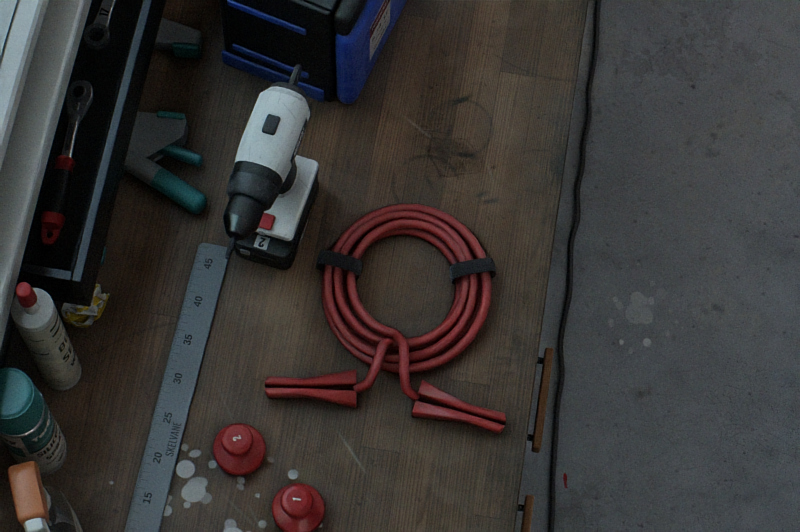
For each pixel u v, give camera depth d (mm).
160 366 2141
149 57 2179
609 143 3425
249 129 2034
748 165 3455
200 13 2341
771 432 3247
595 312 3284
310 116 2308
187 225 2220
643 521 3141
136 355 2141
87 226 2009
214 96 2296
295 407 2151
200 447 2110
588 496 3143
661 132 3453
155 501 2068
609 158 3413
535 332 2242
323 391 2140
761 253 3386
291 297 2206
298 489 2059
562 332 3248
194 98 2290
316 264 2212
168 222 2217
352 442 2145
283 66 2265
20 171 1932
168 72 2299
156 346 2150
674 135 3455
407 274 2244
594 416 3204
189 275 2194
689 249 3365
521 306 2252
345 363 2184
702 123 3475
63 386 2094
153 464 2085
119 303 2163
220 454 2095
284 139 2034
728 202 3417
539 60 2395
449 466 2154
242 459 2095
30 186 1928
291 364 2171
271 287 2206
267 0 2137
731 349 3299
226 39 2264
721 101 3501
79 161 2100
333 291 2206
